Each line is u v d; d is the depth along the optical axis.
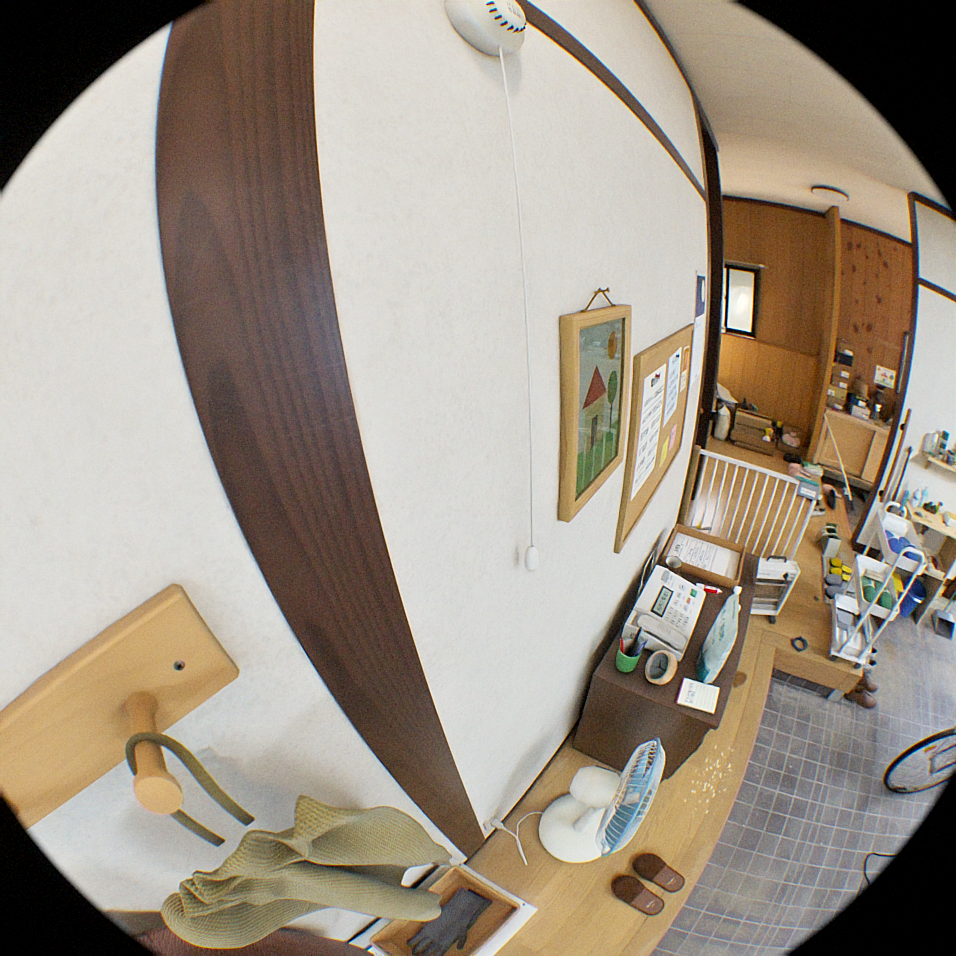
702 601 1.167
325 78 0.138
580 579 0.774
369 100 0.169
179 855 0.179
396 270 0.246
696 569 1.313
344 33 0.122
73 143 0.053
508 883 0.914
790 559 1.716
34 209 0.056
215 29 0.062
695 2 0.280
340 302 0.222
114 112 0.060
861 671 1.237
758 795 1.130
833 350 2.421
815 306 2.668
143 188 0.102
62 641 0.122
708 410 2.415
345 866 0.262
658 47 0.523
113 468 0.142
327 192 0.184
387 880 0.371
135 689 0.150
